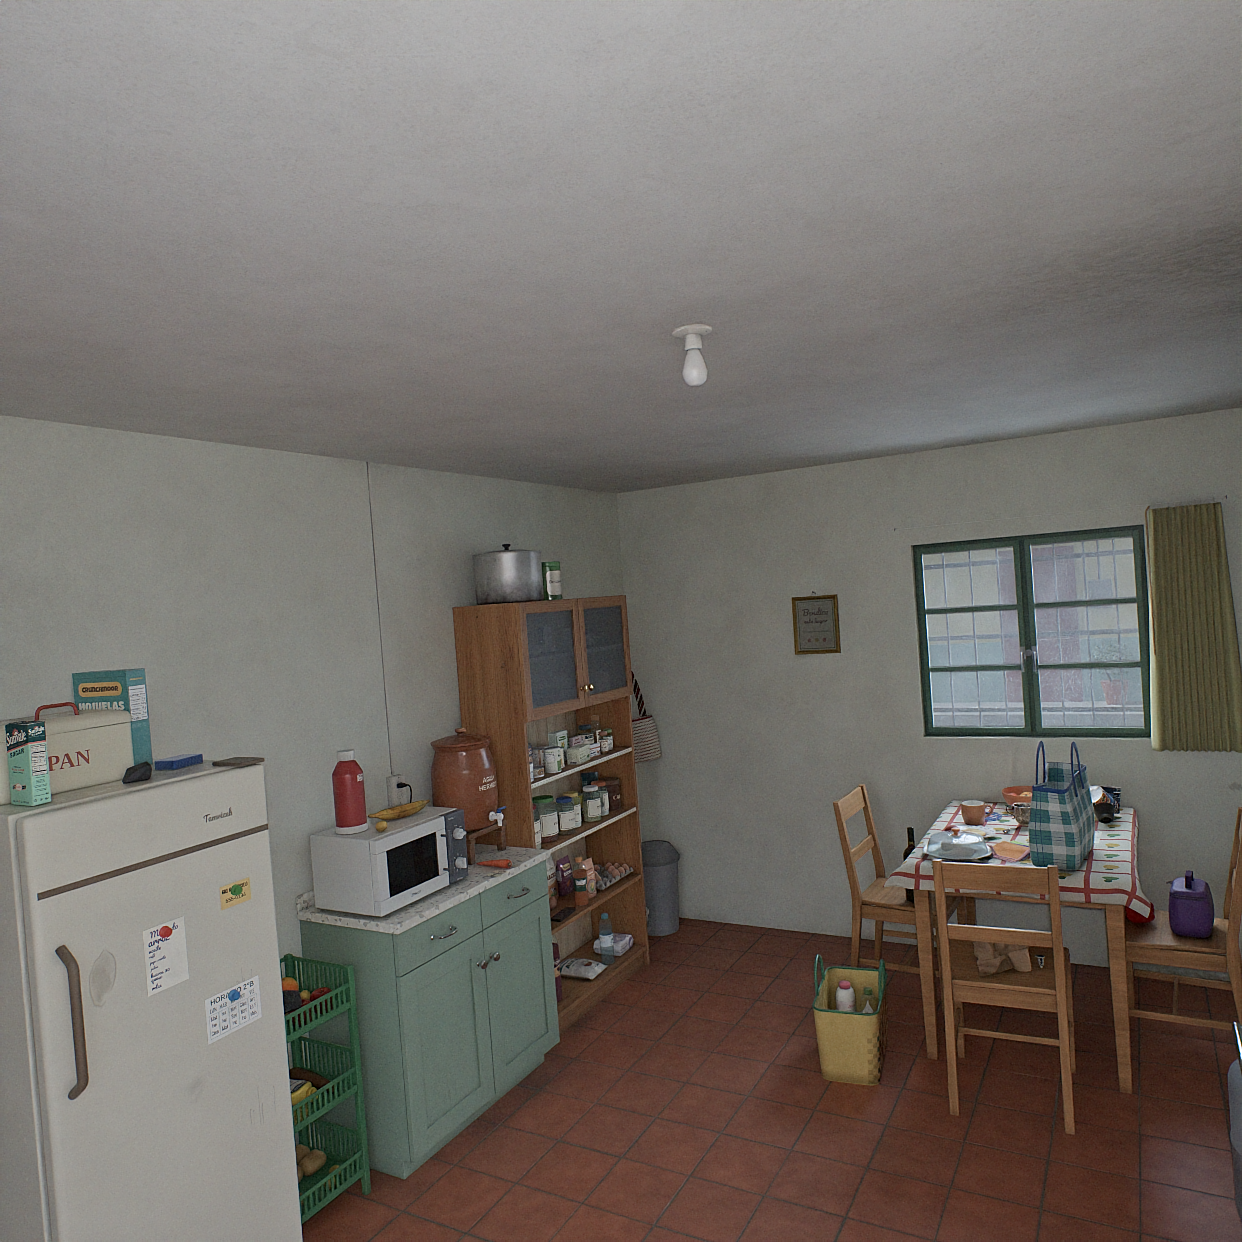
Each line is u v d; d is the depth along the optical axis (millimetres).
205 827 2173
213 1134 2148
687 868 5230
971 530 4396
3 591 2419
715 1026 3919
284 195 1304
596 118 1158
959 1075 3396
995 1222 2617
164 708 2798
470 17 942
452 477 4046
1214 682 3893
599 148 1236
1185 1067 3340
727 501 4994
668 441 3647
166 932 2057
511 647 3820
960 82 1137
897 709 4610
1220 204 1597
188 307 1729
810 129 1227
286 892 3152
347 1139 2996
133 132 1111
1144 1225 2562
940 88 1148
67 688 2549
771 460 4417
